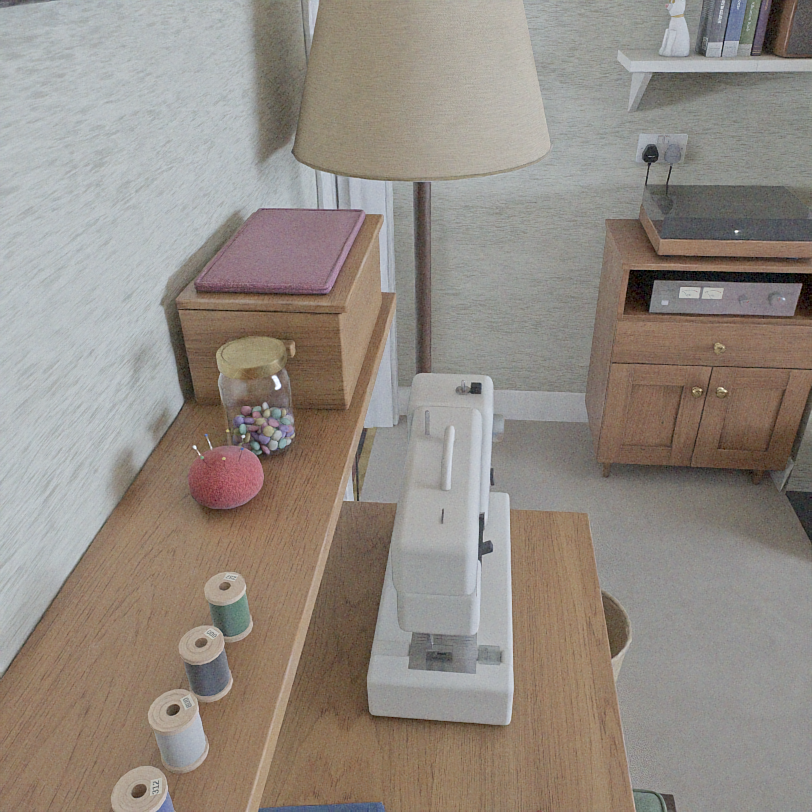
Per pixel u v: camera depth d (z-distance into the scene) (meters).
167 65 0.746
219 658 0.485
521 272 2.571
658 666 1.890
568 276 2.562
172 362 0.786
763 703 1.794
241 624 0.535
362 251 0.852
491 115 0.991
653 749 1.697
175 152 0.773
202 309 0.753
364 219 0.950
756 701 1.799
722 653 1.921
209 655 0.476
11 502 0.522
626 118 2.275
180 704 0.446
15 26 0.506
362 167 1.003
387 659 0.928
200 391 0.805
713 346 2.194
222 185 0.914
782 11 1.971
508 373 2.786
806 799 1.594
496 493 1.202
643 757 1.681
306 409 0.803
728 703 1.796
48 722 0.484
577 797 0.855
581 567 1.166
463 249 2.547
